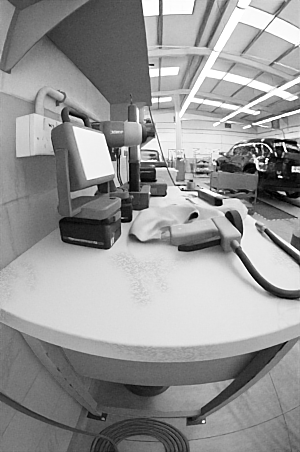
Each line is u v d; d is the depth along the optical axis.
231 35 3.379
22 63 0.245
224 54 4.274
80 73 0.512
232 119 11.679
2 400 0.083
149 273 0.246
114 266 0.266
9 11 0.154
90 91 0.622
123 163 1.386
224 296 0.181
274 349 0.165
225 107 10.157
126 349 0.131
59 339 0.142
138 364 0.239
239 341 0.115
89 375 0.280
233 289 0.190
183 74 6.751
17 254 0.278
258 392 0.342
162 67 6.076
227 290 0.191
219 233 0.292
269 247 0.278
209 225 0.321
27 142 0.271
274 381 0.360
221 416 0.286
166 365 0.232
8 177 0.263
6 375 0.155
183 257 0.285
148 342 0.130
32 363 0.235
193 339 0.128
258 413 0.219
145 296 0.197
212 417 0.296
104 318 0.162
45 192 0.382
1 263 0.234
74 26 0.273
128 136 0.419
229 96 8.213
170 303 0.182
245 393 0.370
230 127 11.906
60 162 0.251
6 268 0.233
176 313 0.166
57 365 0.226
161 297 0.194
